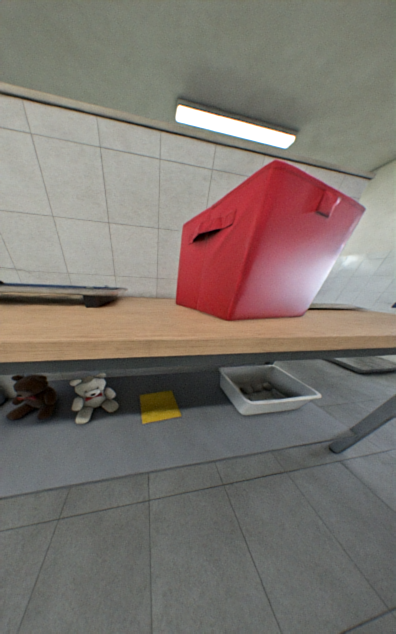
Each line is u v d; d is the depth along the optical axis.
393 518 0.518
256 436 0.604
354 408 1.006
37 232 0.561
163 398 0.775
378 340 0.257
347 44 0.898
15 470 0.462
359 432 0.626
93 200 0.540
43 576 0.388
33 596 0.363
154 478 0.594
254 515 0.510
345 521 0.506
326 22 0.828
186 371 1.084
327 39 0.883
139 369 1.001
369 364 1.511
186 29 0.872
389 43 0.887
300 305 0.359
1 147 0.448
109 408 0.661
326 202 0.232
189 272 0.402
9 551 0.421
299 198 0.215
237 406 0.720
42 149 0.462
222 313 0.303
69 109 0.432
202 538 0.458
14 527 0.462
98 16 0.844
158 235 0.626
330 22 0.827
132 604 0.359
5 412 0.657
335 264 2.171
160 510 0.511
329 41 0.890
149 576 0.395
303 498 0.557
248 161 0.550
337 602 0.373
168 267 0.697
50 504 0.512
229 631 0.336
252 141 1.517
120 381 0.900
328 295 2.260
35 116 0.430
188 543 0.448
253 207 0.214
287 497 0.558
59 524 0.471
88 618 0.342
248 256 0.237
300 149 1.578
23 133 0.441
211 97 1.180
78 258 0.624
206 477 0.605
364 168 1.778
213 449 0.548
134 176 0.524
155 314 0.333
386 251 1.712
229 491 0.567
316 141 1.486
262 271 0.260
